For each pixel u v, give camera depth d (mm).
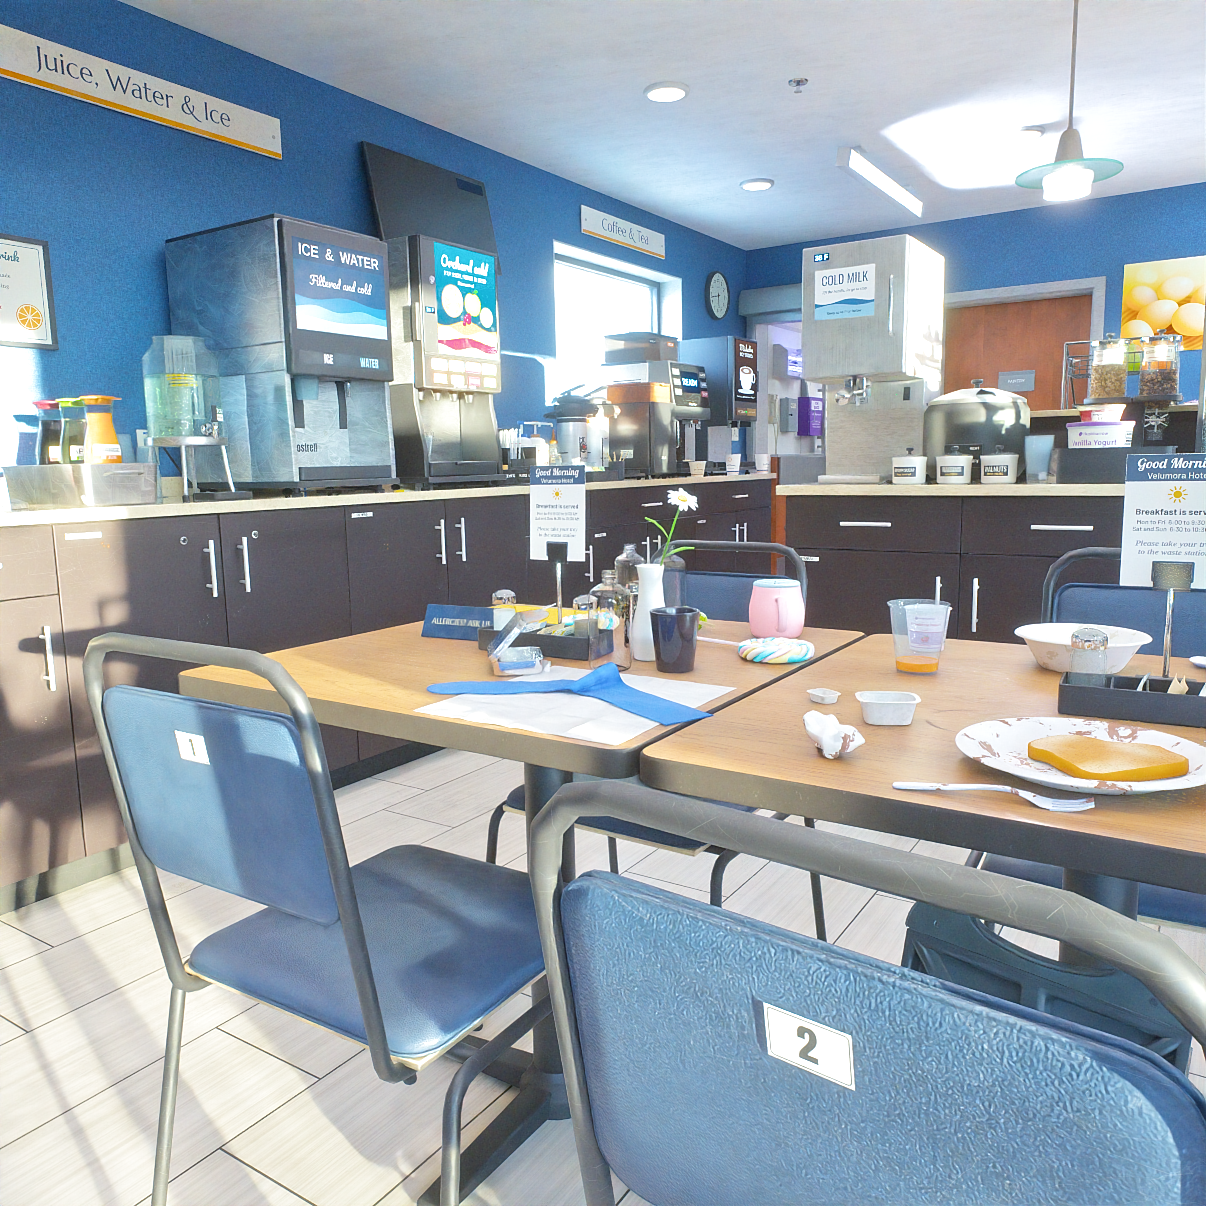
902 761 903
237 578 2656
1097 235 5508
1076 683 1106
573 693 1186
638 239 5478
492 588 3573
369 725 1144
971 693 1155
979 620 2751
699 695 1168
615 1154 580
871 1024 427
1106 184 5211
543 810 531
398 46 3319
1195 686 1048
